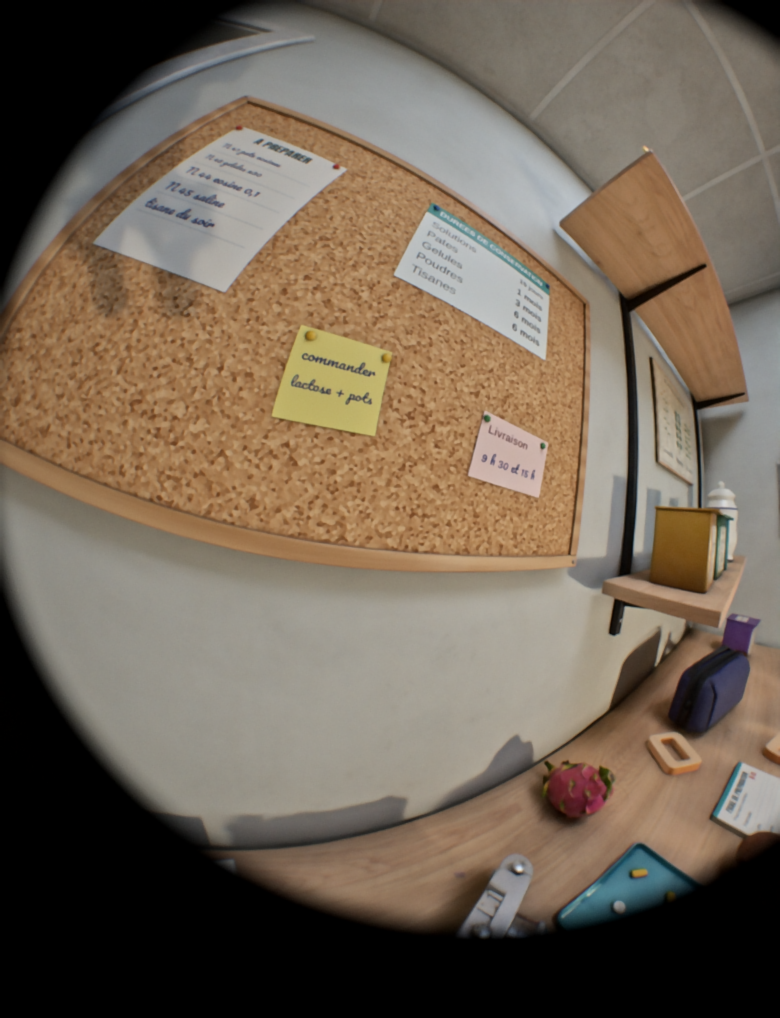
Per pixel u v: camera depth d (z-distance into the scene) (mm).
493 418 250
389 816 119
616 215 357
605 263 467
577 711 300
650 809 124
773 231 522
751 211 507
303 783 97
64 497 55
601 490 378
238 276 131
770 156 307
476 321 255
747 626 475
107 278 67
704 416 985
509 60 320
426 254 228
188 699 77
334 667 147
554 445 301
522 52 293
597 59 272
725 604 215
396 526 184
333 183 174
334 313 174
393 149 232
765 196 430
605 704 349
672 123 374
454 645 208
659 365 671
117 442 80
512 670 240
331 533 157
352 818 101
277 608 135
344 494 166
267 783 80
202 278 114
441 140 287
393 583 187
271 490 138
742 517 744
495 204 331
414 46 281
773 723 189
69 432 57
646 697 380
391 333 200
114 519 78
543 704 260
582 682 311
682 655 540
